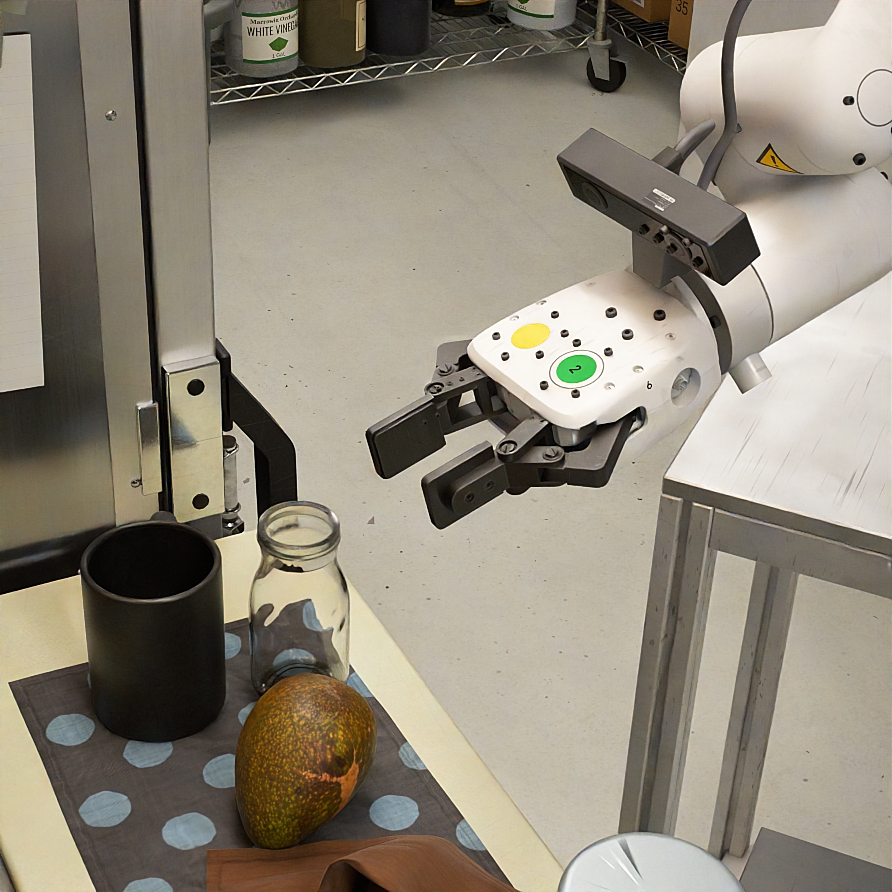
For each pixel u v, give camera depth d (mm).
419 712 1083
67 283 1097
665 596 1359
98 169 1066
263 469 1247
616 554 2772
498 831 1003
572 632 2609
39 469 1156
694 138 921
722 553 2785
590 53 4291
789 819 2309
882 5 881
